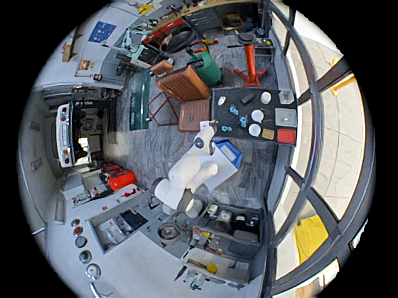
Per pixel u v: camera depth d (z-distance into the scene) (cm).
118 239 310.0
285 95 56.8
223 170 100.5
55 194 138.5
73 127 138.9
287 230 54.0
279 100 61.4
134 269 81.4
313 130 41.6
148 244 135.5
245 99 70.2
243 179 175.4
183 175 42.5
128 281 57.5
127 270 75.1
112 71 200.4
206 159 106.6
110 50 119.6
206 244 117.6
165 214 220.1
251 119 78.2
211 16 58.8
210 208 184.3
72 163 142.4
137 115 144.3
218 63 141.0
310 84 31.2
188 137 209.4
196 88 101.4
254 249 102.2
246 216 168.7
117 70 199.8
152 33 94.9
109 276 50.1
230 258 114.2
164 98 215.7
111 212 197.2
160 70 73.8
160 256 116.8
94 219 149.2
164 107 221.3
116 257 89.3
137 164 329.3
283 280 19.9
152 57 184.6
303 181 52.7
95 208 182.1
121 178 306.0
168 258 115.5
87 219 134.5
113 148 432.3
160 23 78.5
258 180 162.3
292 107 56.9
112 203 222.6
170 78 88.6
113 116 368.0
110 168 378.9
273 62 94.5
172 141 231.3
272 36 48.6
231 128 88.6
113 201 231.9
